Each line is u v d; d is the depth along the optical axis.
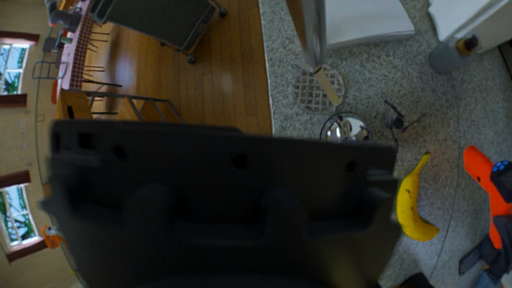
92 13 0.637
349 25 0.230
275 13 0.290
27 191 1.317
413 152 0.243
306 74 0.287
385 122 0.254
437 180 0.229
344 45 0.257
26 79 1.230
